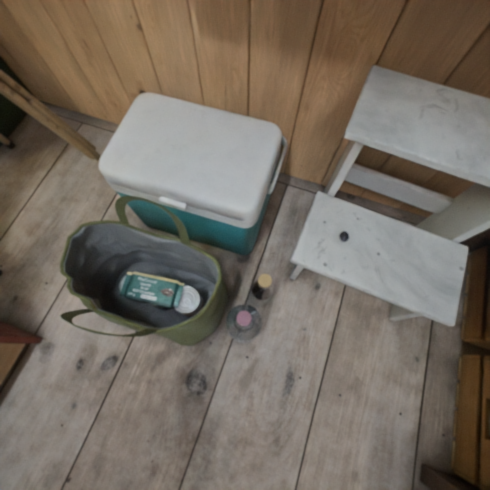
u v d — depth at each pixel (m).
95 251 0.782
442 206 0.834
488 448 0.690
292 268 0.966
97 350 0.871
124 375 0.848
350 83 0.678
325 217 0.756
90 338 0.882
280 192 1.065
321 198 0.775
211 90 0.840
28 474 0.765
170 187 0.681
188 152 0.715
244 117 0.754
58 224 1.013
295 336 0.891
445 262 0.716
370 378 0.852
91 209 1.034
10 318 0.901
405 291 0.690
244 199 0.671
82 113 1.185
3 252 0.975
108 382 0.841
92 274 0.804
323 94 0.728
